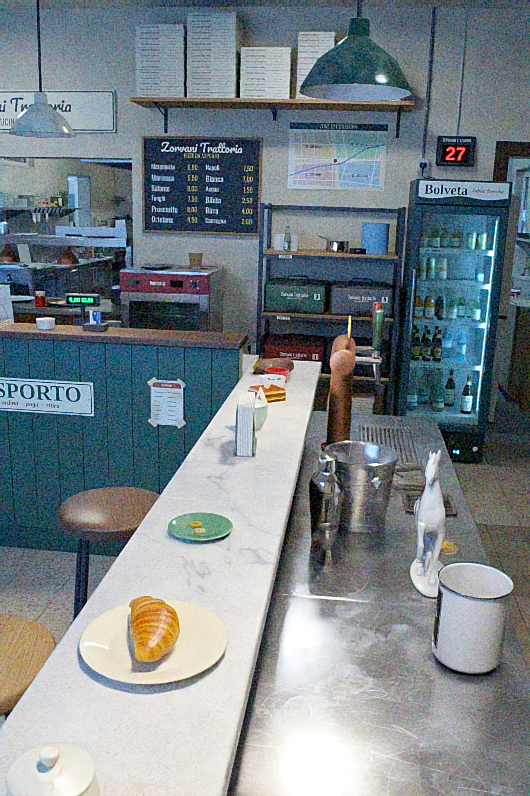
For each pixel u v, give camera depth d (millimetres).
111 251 13213
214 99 4827
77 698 869
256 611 1074
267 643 1338
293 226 5331
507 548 3767
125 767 763
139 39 4795
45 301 5524
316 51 4730
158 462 3397
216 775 757
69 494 3497
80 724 825
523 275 8522
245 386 2427
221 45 4745
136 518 2131
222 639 972
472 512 4215
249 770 1029
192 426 3331
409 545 1752
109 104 5242
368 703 1180
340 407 2387
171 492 1512
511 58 4863
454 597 1233
